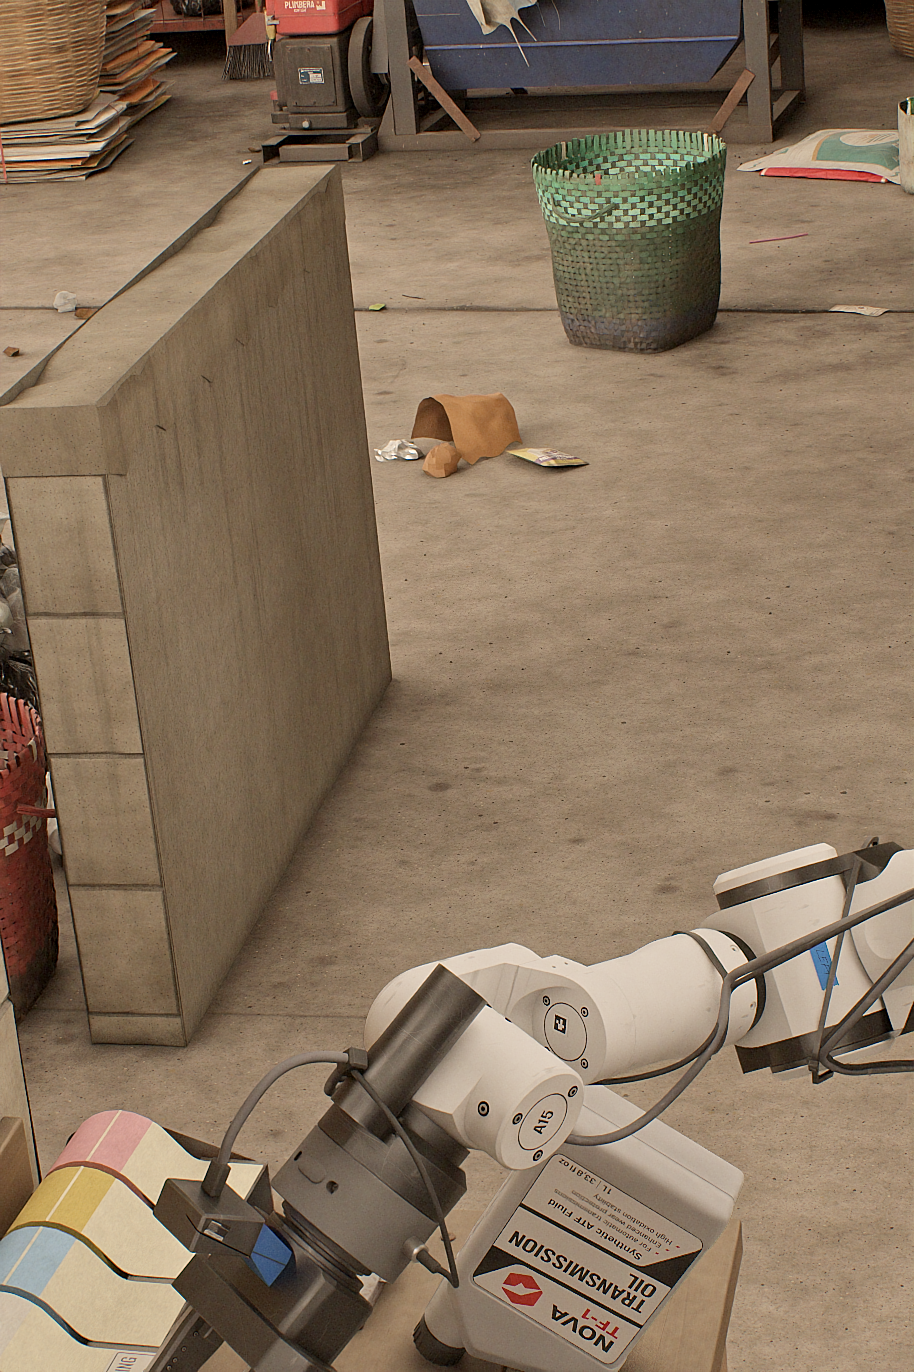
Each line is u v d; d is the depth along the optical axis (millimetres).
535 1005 1686
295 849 4889
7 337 8105
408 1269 2223
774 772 5016
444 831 4913
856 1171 3842
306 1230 1578
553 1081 1569
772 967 1666
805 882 1746
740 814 4874
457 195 9218
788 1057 1736
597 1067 1656
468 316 7889
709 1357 2087
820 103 10017
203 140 10347
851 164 8969
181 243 4762
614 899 4627
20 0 9618
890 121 9660
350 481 5250
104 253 8915
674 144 7592
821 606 5708
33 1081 4252
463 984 1563
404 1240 1577
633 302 7340
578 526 6259
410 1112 1583
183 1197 1531
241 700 4582
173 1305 2101
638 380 7207
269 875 4737
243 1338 1562
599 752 5157
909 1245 3675
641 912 4577
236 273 4553
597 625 5719
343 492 5201
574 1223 1985
